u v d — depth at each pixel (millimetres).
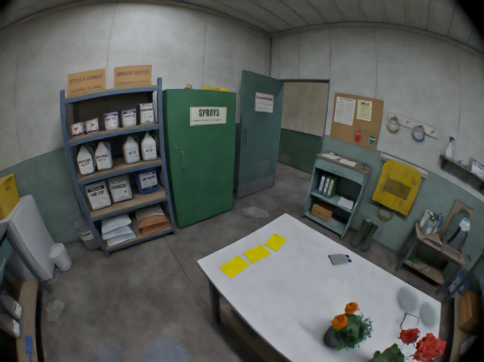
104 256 1407
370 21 886
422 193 1097
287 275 602
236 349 786
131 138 1354
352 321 259
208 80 1952
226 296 517
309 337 345
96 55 990
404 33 621
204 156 1864
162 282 1288
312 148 3830
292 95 3832
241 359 710
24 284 465
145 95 1558
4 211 446
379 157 1541
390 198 1438
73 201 1371
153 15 1118
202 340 840
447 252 590
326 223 2063
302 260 672
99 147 1161
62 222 1304
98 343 563
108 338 644
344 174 1656
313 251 719
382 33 872
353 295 457
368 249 1606
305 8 1178
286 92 3943
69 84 750
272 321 421
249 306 480
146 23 1132
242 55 2072
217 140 1893
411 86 906
